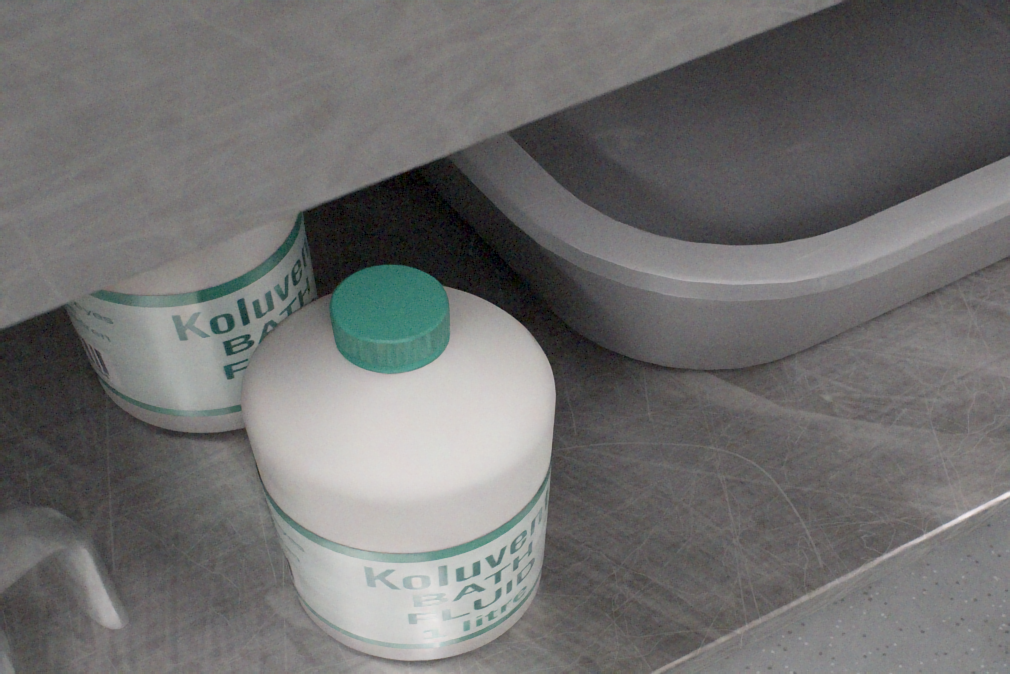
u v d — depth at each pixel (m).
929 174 0.784
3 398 0.712
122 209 0.208
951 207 0.591
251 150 0.211
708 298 0.582
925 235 0.584
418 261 0.756
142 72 0.188
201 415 0.681
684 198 0.774
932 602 0.873
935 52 0.830
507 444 0.503
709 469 0.696
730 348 0.691
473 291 0.747
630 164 0.785
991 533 0.897
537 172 0.598
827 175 0.783
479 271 0.753
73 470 0.692
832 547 0.675
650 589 0.664
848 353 0.730
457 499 0.505
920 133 0.799
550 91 0.233
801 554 0.673
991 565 0.886
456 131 0.230
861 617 0.868
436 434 0.494
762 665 0.852
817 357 0.729
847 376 0.723
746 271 0.574
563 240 0.582
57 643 0.647
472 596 0.586
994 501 0.689
